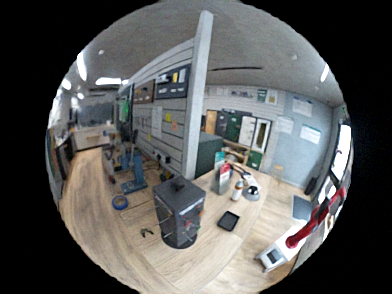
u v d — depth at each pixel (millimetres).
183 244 365
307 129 1892
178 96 734
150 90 1003
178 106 781
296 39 312
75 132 2257
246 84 2719
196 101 705
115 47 786
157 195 299
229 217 539
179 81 698
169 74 761
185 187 342
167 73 776
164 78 745
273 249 706
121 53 1050
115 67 1546
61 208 493
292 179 2349
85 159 2271
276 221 1338
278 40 539
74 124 3258
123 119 1657
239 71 1904
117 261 520
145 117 1206
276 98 2299
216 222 507
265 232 1174
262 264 678
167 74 778
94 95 4106
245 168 1139
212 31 757
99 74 1593
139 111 1334
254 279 480
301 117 1953
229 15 415
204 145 1062
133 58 1366
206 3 259
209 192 742
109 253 566
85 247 343
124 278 307
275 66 1185
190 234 367
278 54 824
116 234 886
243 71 1850
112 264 429
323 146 1601
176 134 853
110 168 879
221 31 732
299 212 1395
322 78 585
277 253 633
